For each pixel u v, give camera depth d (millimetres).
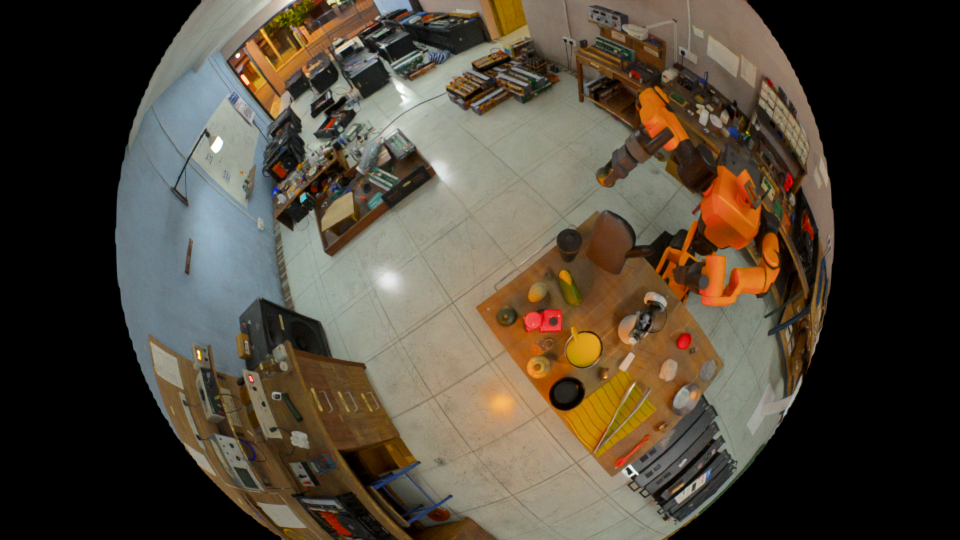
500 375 1666
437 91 3258
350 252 2446
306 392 1067
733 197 567
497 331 997
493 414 1548
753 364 942
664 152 2036
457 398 1656
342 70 3665
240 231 2211
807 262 415
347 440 1066
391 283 2184
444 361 1801
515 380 1625
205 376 610
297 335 1821
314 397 1130
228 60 2687
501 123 2662
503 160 2435
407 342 1929
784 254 941
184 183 1325
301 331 1879
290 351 1187
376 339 1998
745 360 1019
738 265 1393
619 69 1772
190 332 864
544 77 2549
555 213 2078
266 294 2168
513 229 2113
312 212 2888
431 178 2563
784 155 722
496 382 1650
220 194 2027
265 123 4257
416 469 1428
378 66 3600
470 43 3597
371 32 4644
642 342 819
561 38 2509
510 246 2059
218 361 1027
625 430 677
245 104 3396
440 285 2067
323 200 2855
